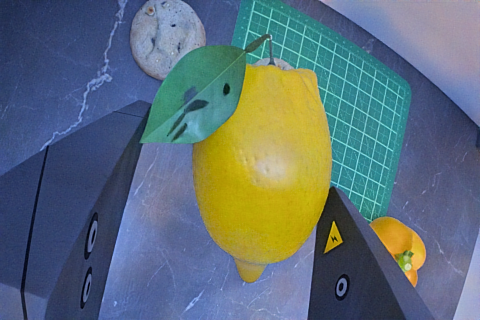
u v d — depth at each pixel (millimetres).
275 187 99
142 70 332
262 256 120
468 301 520
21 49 292
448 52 314
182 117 92
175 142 96
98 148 68
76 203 52
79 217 50
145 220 383
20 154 327
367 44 370
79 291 58
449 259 506
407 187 445
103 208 64
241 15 331
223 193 106
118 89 333
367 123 401
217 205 110
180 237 398
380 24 335
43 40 295
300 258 440
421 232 475
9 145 321
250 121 94
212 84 90
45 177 54
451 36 282
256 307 447
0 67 291
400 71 389
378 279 87
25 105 313
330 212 121
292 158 95
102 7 299
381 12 311
